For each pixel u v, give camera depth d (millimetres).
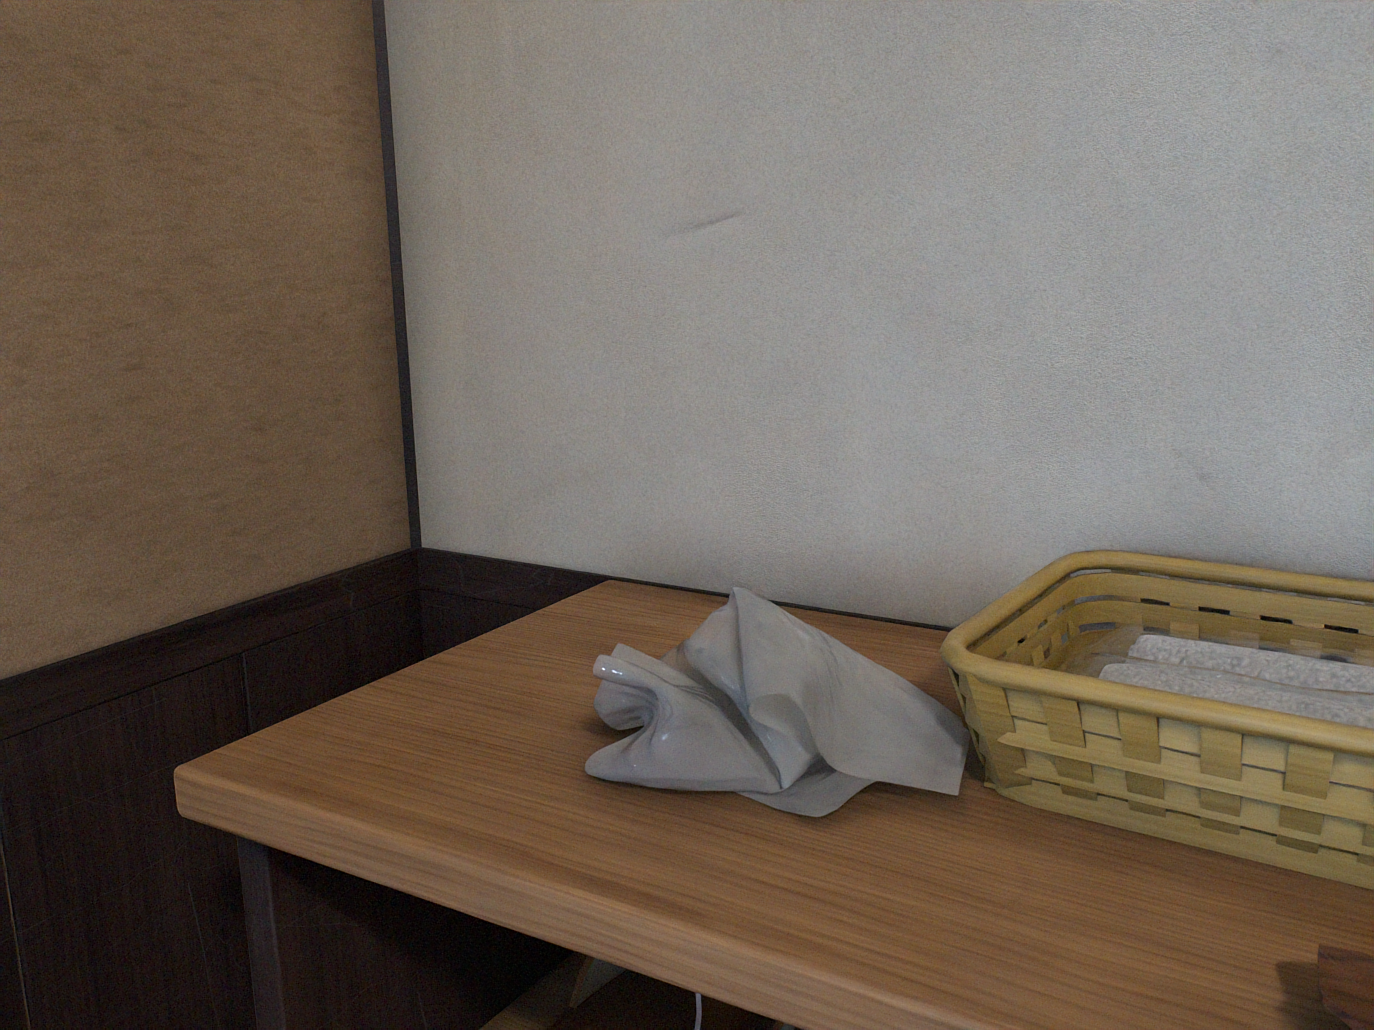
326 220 806
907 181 664
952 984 377
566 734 567
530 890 443
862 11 658
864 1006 379
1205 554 623
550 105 771
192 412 735
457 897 463
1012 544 674
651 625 717
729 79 705
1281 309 584
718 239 729
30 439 653
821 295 703
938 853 454
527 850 463
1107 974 380
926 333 675
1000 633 538
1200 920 408
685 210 737
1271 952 390
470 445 860
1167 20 585
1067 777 475
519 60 776
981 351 662
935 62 644
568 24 753
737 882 437
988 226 647
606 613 741
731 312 734
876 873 441
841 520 724
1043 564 667
